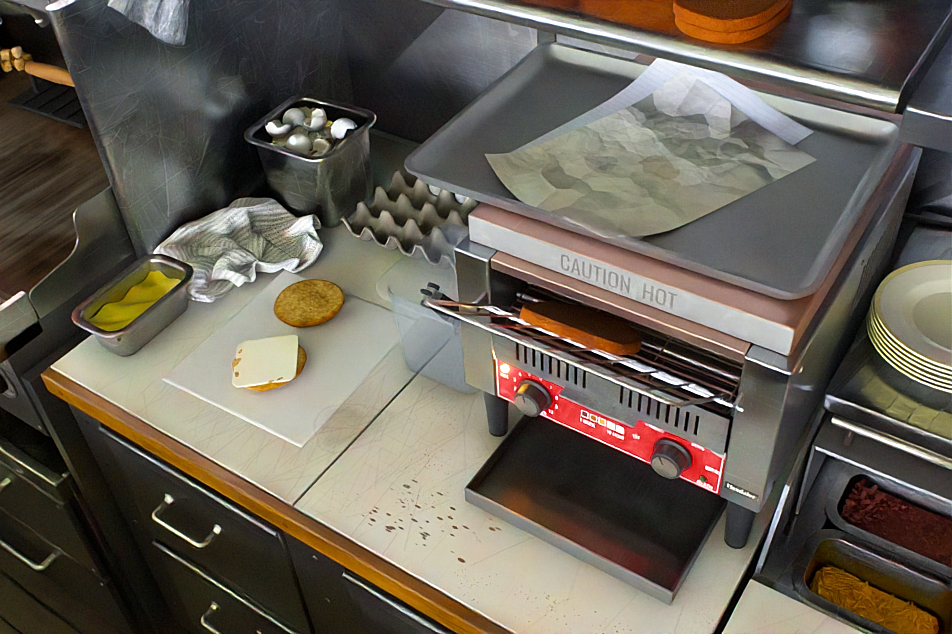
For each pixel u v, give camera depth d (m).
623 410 1.033
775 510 1.132
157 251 1.511
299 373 1.327
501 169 1.058
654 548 1.097
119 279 1.432
